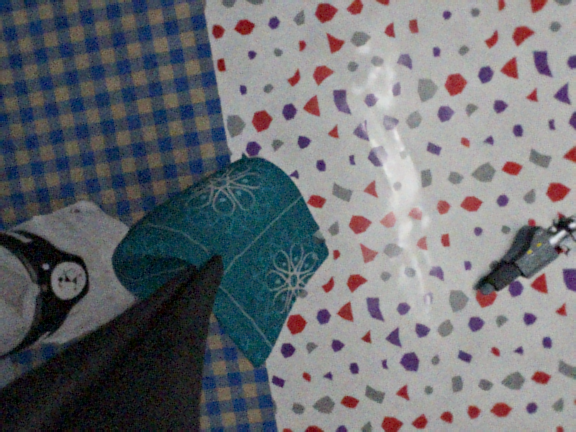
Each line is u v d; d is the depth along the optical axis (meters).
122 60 0.357
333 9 0.340
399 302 0.351
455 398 0.353
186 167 0.359
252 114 0.350
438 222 0.345
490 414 0.352
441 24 0.334
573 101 0.330
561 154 0.334
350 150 0.346
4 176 0.372
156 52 0.354
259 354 0.123
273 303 0.137
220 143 0.355
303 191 0.351
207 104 0.354
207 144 0.356
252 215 0.133
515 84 0.333
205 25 0.349
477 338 0.348
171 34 0.352
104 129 0.362
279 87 0.347
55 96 0.363
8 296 0.205
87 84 0.361
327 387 0.361
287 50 0.345
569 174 0.334
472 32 0.333
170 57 0.354
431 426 0.356
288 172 0.351
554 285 0.341
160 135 0.359
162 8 0.351
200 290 0.080
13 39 0.363
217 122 0.354
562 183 0.335
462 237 0.344
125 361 0.051
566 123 0.332
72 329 0.290
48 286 0.236
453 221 0.344
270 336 0.129
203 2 0.347
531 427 0.350
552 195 0.336
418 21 0.335
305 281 0.160
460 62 0.335
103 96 0.360
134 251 0.106
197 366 0.063
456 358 0.351
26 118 0.367
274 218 0.143
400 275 0.350
